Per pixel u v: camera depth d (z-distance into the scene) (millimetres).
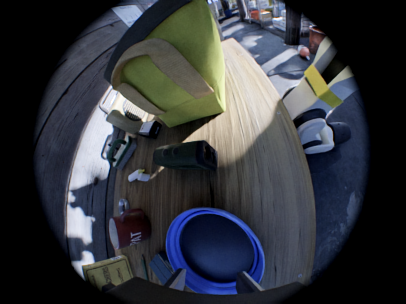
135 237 173
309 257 69
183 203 201
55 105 183
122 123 315
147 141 338
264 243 113
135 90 140
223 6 2435
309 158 497
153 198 246
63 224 161
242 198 154
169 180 237
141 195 274
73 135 268
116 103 266
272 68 984
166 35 80
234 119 203
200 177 201
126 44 71
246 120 190
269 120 167
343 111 467
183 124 271
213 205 172
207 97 185
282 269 82
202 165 148
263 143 163
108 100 432
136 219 205
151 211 237
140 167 315
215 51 120
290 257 85
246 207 146
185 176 219
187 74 119
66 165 232
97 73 346
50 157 172
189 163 146
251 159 166
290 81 828
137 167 325
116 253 274
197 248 152
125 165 382
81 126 302
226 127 207
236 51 278
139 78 125
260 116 178
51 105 164
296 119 253
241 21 1959
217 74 152
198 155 134
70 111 248
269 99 177
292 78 821
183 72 116
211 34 99
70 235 169
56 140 198
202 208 146
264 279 87
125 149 341
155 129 303
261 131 170
